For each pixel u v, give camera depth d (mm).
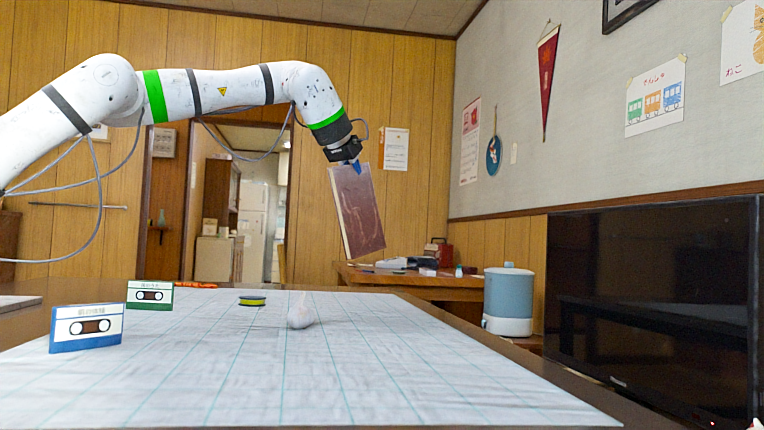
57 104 1036
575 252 1598
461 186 3780
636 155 1832
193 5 3817
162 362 767
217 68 3861
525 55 2807
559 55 2430
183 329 1033
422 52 4088
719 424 1079
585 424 587
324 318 1260
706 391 1112
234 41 3886
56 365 727
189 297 1544
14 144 1016
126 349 840
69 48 3722
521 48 2865
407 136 4044
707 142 1521
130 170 3748
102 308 847
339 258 3938
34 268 3636
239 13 3887
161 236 5056
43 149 1055
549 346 1712
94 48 3746
